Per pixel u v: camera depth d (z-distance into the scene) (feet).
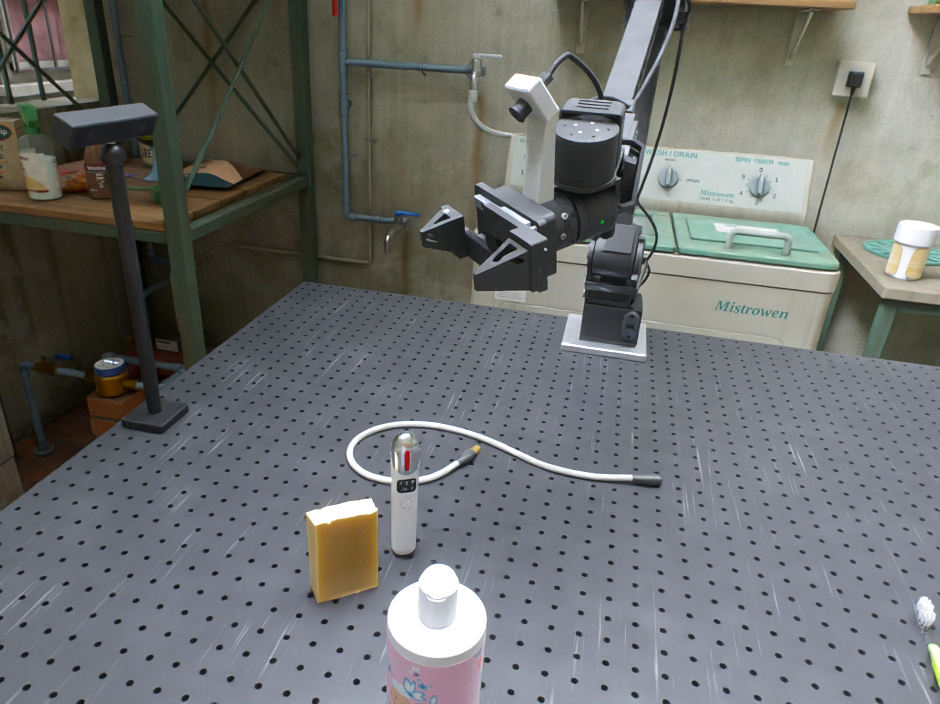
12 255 6.558
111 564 2.194
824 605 2.184
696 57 5.957
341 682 1.848
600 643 2.007
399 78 6.623
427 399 3.239
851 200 6.135
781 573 2.304
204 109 7.227
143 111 2.548
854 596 2.225
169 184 4.901
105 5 7.013
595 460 2.851
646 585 2.225
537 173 1.973
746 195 5.829
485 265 1.841
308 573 2.200
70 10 7.123
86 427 7.242
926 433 3.180
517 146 6.215
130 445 2.787
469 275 7.298
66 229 5.287
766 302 4.919
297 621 2.025
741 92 5.987
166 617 2.015
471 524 2.452
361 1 6.414
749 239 5.138
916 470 2.900
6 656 1.870
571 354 3.758
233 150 7.343
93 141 2.364
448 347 3.763
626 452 2.916
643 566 2.303
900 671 1.969
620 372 3.591
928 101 5.692
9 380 6.734
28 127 5.286
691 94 6.085
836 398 3.447
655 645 2.010
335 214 7.371
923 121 5.758
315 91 6.869
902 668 1.978
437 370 3.511
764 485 2.751
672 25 2.626
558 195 2.035
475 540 2.378
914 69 5.623
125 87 7.149
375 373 3.449
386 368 3.504
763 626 2.094
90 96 7.476
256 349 3.632
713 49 5.902
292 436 2.903
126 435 2.850
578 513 2.536
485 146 6.698
